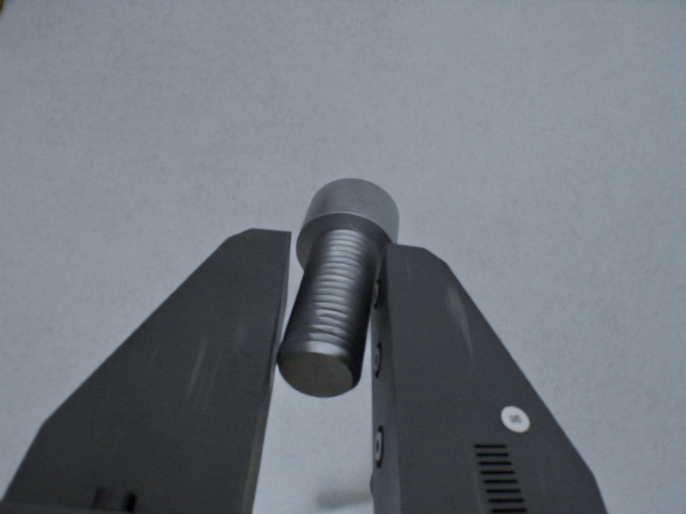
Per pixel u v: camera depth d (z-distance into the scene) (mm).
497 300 379
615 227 391
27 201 364
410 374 91
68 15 381
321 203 141
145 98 378
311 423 360
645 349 382
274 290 104
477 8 404
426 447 80
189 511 68
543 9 408
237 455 75
